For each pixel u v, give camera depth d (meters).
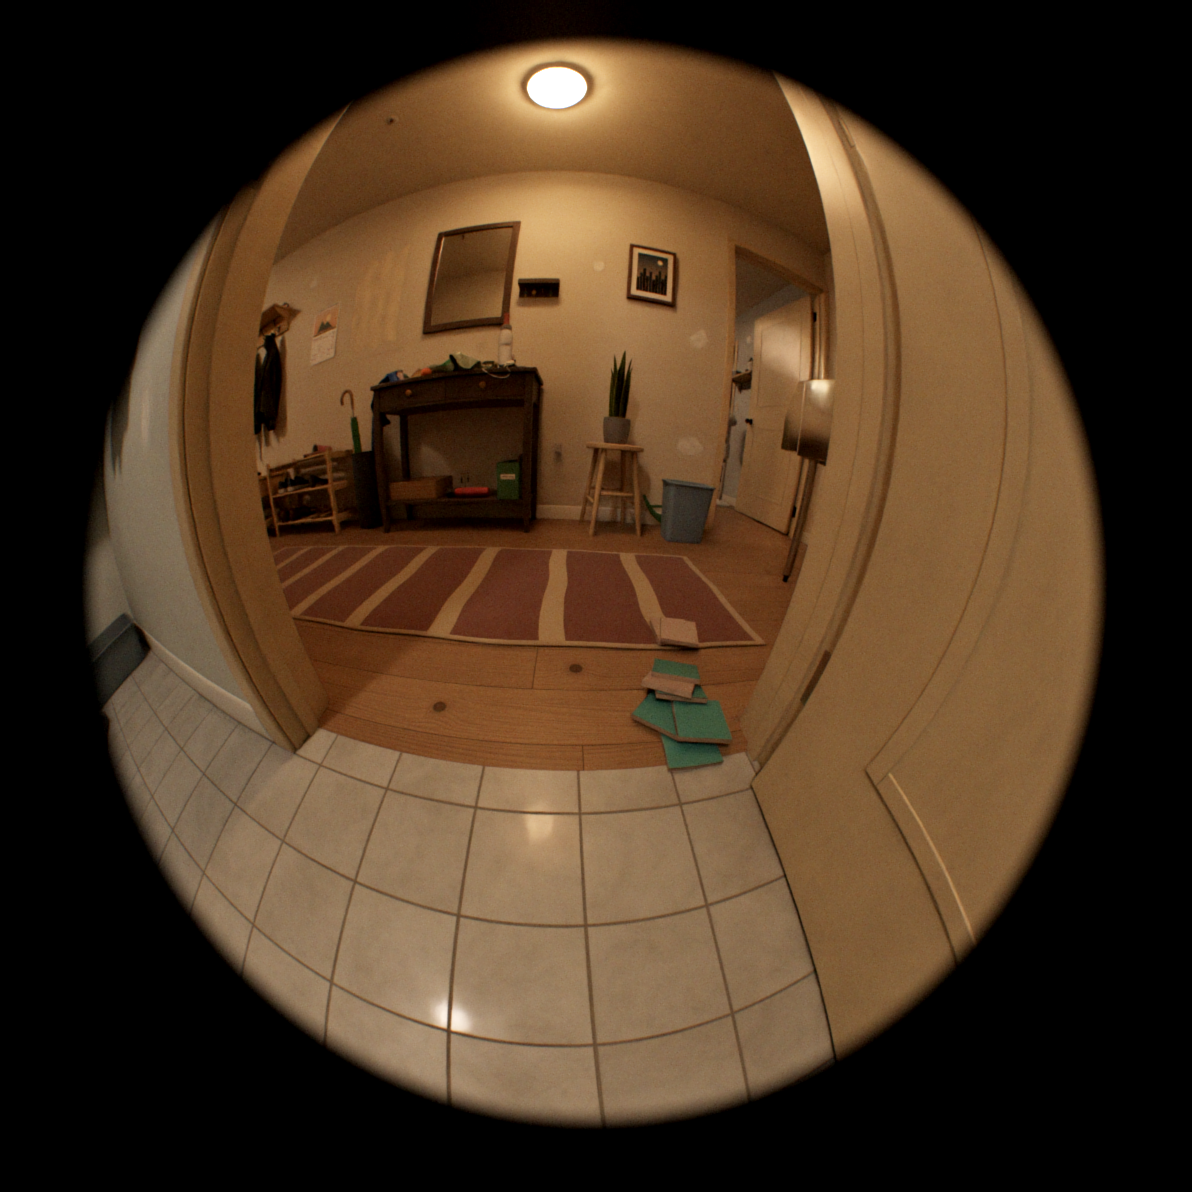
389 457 1.515
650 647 0.685
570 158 0.637
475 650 0.632
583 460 1.658
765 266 1.129
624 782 0.384
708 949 0.159
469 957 0.140
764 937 0.155
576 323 1.307
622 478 1.637
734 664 0.646
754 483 2.451
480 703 0.497
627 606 0.863
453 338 1.265
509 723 0.467
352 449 1.412
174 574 0.136
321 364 1.132
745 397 2.748
